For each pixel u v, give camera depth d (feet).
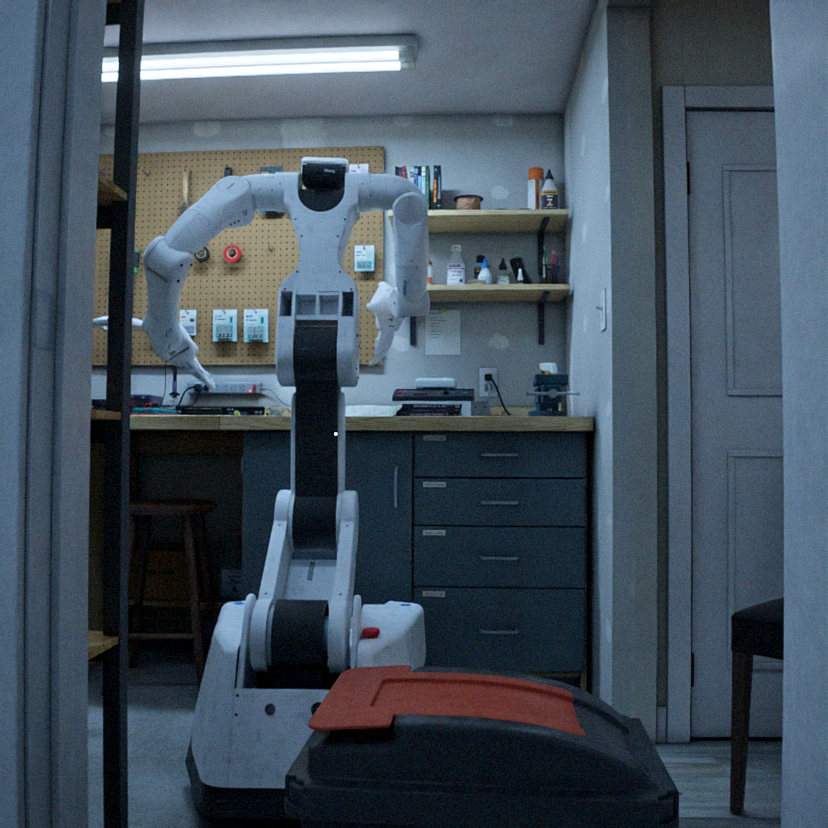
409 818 2.616
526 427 7.709
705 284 6.940
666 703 6.805
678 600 6.791
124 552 4.065
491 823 2.588
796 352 2.404
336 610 5.379
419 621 6.557
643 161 6.915
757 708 6.758
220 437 10.059
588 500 8.126
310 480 6.334
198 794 5.133
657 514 6.878
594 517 7.745
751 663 5.416
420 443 7.916
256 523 7.989
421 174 9.547
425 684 3.232
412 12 7.731
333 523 6.212
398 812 2.621
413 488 7.974
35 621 2.596
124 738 4.033
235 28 8.028
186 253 6.111
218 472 10.209
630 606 6.764
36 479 2.611
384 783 2.686
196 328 10.226
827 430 2.176
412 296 6.924
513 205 10.107
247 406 9.379
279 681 5.351
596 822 2.554
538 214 9.268
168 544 10.042
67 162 2.758
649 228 6.887
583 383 8.500
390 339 8.557
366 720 2.767
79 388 2.914
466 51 8.519
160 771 6.099
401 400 8.938
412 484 7.935
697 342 6.923
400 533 7.892
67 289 2.746
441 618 7.831
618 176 6.923
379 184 6.548
